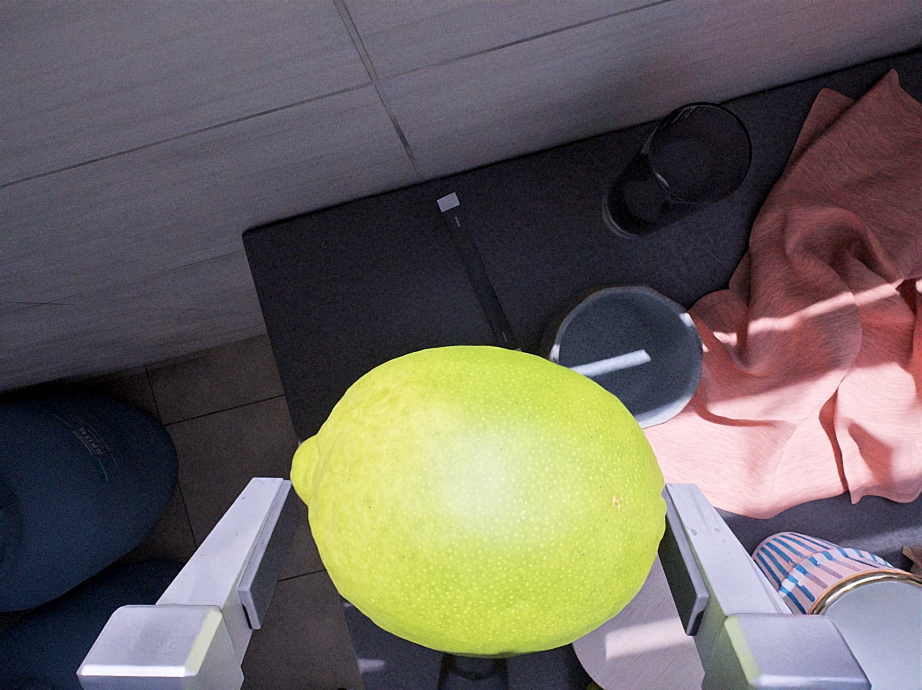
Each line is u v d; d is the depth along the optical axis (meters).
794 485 0.347
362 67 0.193
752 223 0.340
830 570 0.277
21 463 0.892
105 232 0.295
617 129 0.348
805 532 0.350
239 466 1.245
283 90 0.195
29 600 0.936
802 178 0.328
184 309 0.615
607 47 0.227
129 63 0.158
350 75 0.197
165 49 0.156
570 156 0.342
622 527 0.088
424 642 0.093
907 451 0.312
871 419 0.319
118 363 1.047
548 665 0.360
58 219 0.261
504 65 0.220
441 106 0.244
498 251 0.347
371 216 0.348
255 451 1.241
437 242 0.348
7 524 0.852
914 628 0.284
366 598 0.089
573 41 0.214
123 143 0.204
